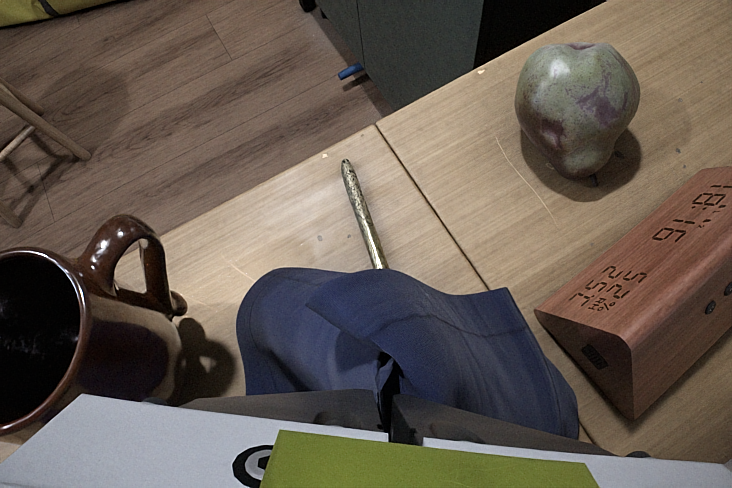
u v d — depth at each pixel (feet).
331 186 1.185
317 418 0.280
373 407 0.334
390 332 0.445
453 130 1.212
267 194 1.192
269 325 0.853
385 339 0.439
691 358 0.921
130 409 0.220
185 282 1.128
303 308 0.764
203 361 1.059
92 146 4.934
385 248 1.116
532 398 0.714
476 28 2.356
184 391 1.039
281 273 0.996
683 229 0.922
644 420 0.942
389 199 1.160
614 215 1.098
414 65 3.263
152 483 0.176
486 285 1.072
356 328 0.451
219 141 4.822
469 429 0.291
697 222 0.912
